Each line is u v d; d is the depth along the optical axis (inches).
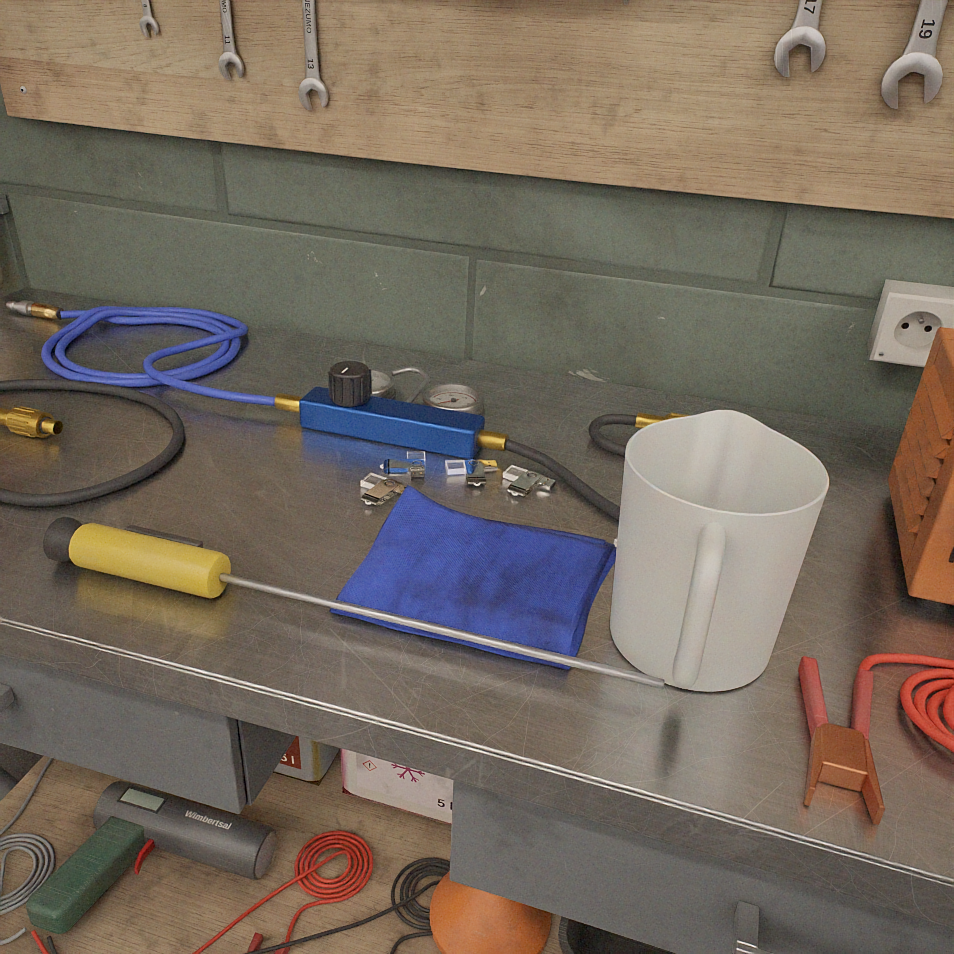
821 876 18.61
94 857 40.69
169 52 36.44
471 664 22.19
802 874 18.75
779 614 21.06
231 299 42.07
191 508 27.77
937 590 24.27
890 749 20.38
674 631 20.88
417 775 43.74
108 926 40.00
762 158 31.59
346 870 42.47
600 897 22.98
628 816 19.53
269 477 29.55
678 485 23.54
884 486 30.59
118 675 22.72
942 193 30.46
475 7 32.12
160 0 35.55
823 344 34.75
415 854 43.55
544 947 39.83
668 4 30.26
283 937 39.79
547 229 35.88
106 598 23.88
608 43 31.36
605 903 23.03
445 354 40.01
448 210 36.75
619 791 19.26
